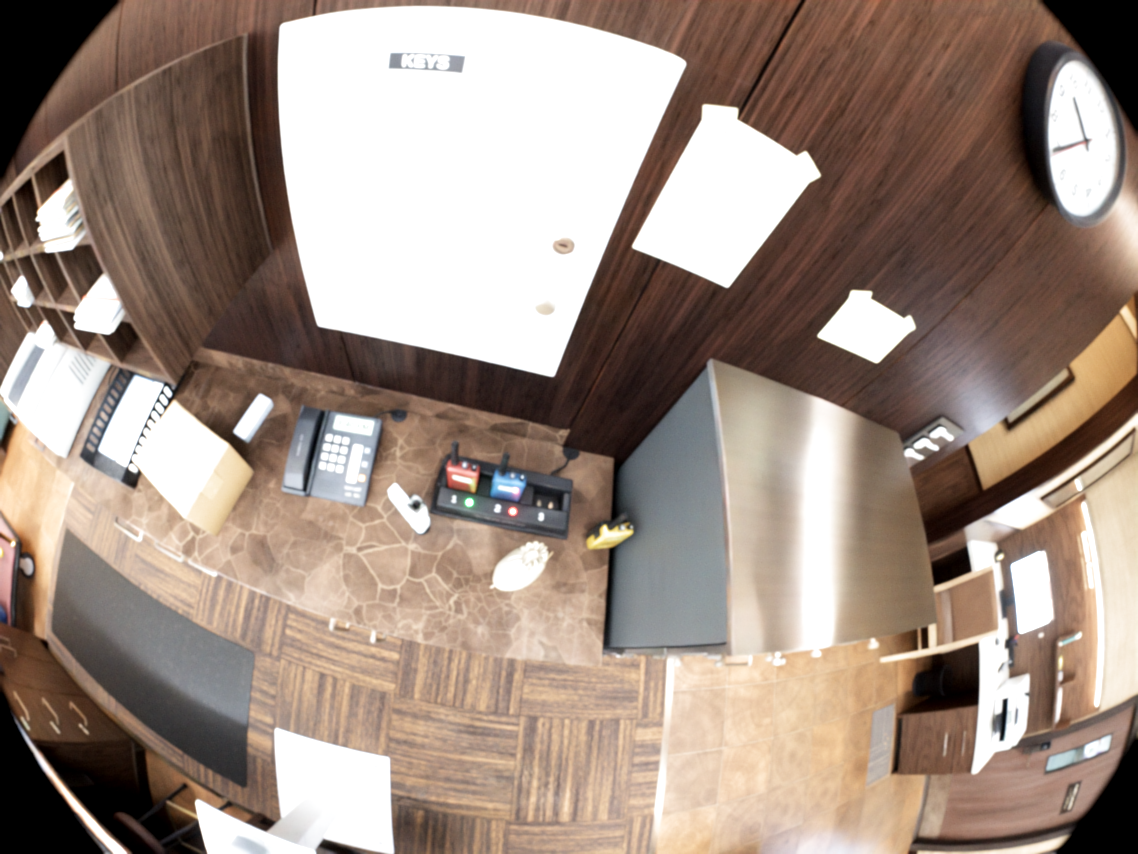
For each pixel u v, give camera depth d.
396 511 0.715
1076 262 0.214
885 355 0.534
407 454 0.778
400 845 0.829
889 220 0.340
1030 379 0.469
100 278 0.181
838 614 0.439
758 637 0.396
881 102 0.221
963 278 0.364
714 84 0.264
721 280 0.476
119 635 0.715
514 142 0.275
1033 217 0.221
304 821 0.556
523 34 0.189
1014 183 0.204
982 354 0.467
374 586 0.633
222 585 1.119
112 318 0.181
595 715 1.359
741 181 0.353
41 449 0.305
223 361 0.692
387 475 0.744
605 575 0.776
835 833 1.126
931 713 1.350
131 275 0.184
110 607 0.746
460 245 0.372
